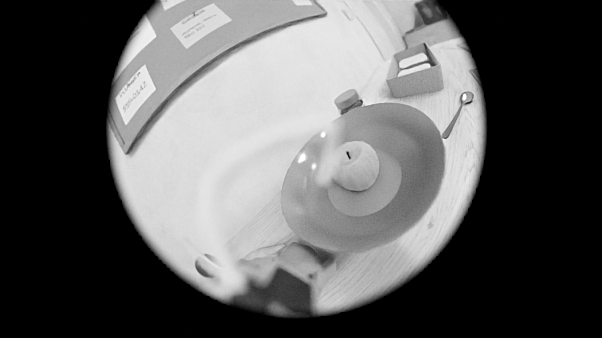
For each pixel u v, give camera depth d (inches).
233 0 9.68
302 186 8.22
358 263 3.07
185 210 8.15
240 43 10.70
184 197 8.34
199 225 8.61
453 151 3.24
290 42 13.87
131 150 5.56
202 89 9.66
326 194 7.67
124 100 4.72
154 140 7.21
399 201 3.82
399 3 35.74
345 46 18.67
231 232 10.19
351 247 2.58
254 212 11.64
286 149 13.53
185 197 8.39
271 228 8.08
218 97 10.44
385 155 6.83
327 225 4.96
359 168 5.15
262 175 12.28
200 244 8.14
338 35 18.07
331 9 18.01
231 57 10.82
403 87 8.86
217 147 10.38
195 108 9.40
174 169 8.16
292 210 5.95
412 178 4.00
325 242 3.37
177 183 8.16
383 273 2.03
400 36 44.79
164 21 5.97
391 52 40.93
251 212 11.49
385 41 39.13
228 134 10.90
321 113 15.67
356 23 21.64
